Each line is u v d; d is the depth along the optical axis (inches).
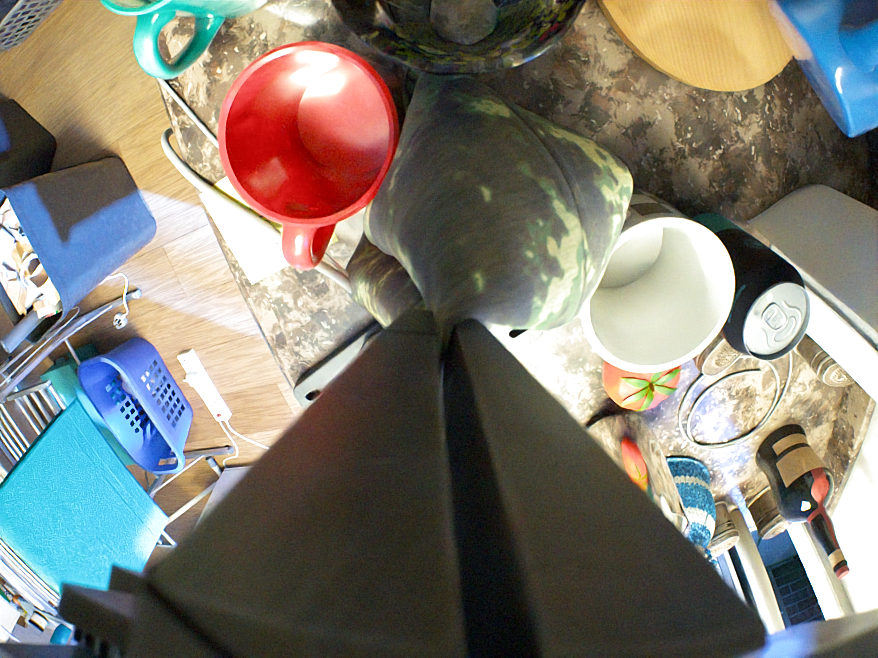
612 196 6.47
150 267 52.47
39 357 45.96
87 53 38.04
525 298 4.71
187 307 55.09
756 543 75.55
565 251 5.45
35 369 64.18
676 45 8.12
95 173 40.12
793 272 7.52
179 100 9.90
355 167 10.63
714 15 7.57
